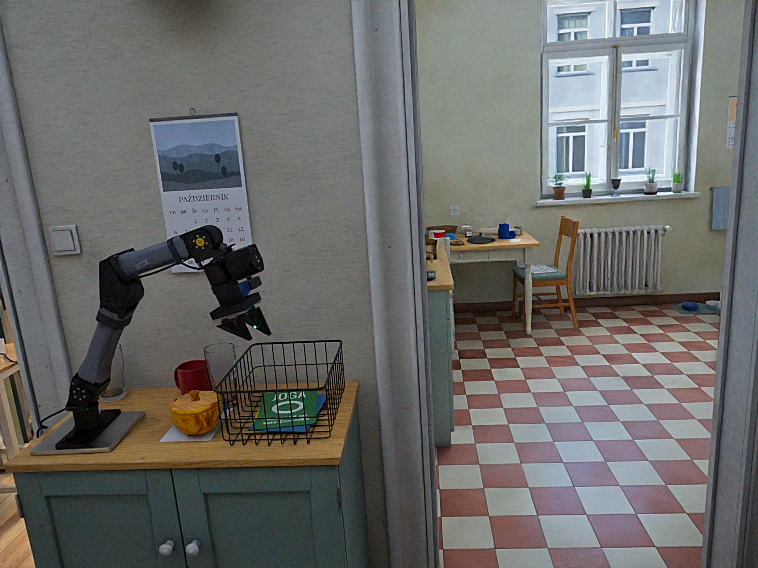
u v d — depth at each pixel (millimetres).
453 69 4838
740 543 1704
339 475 1300
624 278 5165
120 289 1287
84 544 1373
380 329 1605
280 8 1452
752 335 1578
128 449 1348
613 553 2176
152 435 1409
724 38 4651
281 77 1492
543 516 2412
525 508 2472
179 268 1624
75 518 1357
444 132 4964
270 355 1679
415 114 1608
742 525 1690
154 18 1477
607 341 4364
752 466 1645
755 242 1543
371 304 1603
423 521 1754
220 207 1575
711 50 4678
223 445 1338
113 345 1366
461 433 3138
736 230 1628
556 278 4599
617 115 4955
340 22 1451
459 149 4990
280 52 1477
